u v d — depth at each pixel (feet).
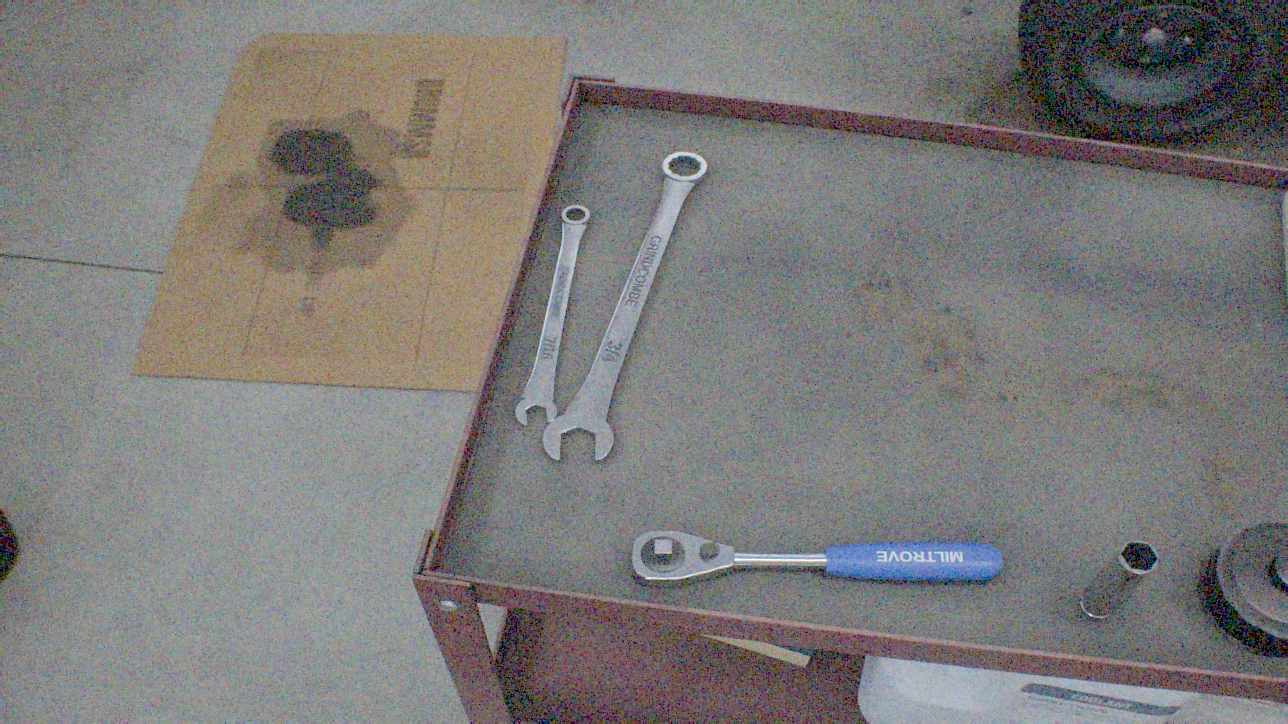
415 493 5.492
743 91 6.925
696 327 2.692
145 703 4.928
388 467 5.565
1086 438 2.538
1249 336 2.688
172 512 5.427
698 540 2.365
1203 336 2.687
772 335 2.681
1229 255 2.820
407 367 5.852
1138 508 2.446
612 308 2.720
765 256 2.804
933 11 7.348
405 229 6.329
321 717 4.911
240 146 6.673
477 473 2.490
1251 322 2.710
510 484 2.476
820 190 2.918
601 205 2.887
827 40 7.180
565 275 2.751
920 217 2.873
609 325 2.675
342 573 5.272
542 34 7.196
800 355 2.652
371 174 6.545
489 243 6.276
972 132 2.970
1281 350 2.667
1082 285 2.765
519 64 7.029
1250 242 2.844
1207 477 2.483
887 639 2.232
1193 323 2.707
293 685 4.985
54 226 6.375
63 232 6.350
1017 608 2.326
